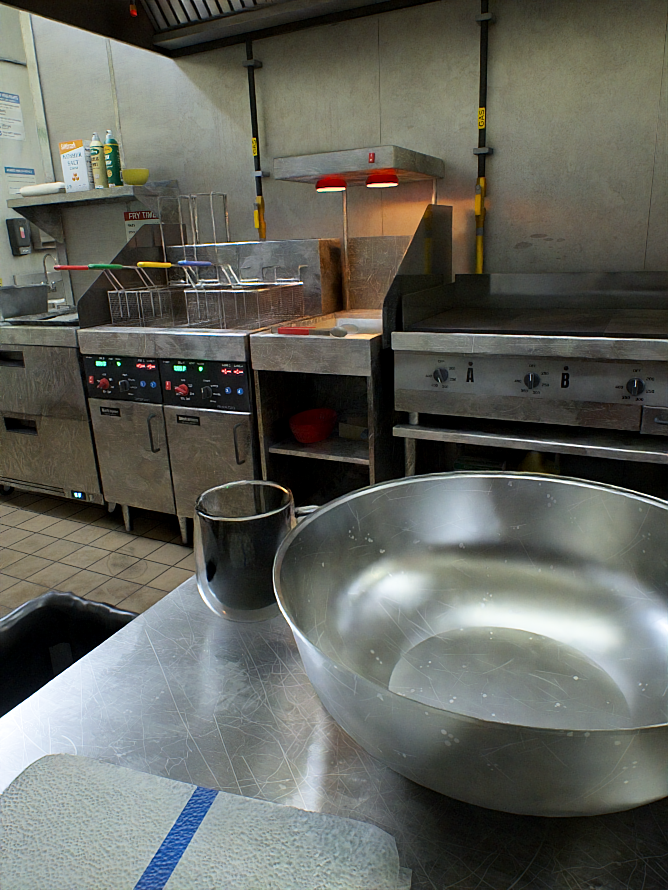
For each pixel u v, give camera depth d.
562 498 0.514
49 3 2.284
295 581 0.427
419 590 0.518
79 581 2.390
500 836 0.329
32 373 2.733
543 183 2.337
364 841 0.300
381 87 2.499
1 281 4.321
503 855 0.319
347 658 0.441
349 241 2.669
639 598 0.467
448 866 0.315
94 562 2.532
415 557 0.531
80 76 3.142
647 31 2.061
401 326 2.082
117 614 0.766
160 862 0.295
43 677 0.824
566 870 0.310
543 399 1.805
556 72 2.213
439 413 1.963
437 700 0.424
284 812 0.319
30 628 0.789
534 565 0.524
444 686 0.436
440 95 2.409
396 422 2.209
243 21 2.539
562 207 2.332
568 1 2.135
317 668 0.332
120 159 3.175
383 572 0.516
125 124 3.104
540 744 0.263
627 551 0.481
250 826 0.312
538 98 2.263
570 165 2.279
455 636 0.491
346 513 0.496
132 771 0.348
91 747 0.402
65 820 0.319
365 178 2.263
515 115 2.313
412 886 0.306
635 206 2.224
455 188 2.484
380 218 2.657
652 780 0.277
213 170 2.951
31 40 3.199
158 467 2.503
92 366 2.519
